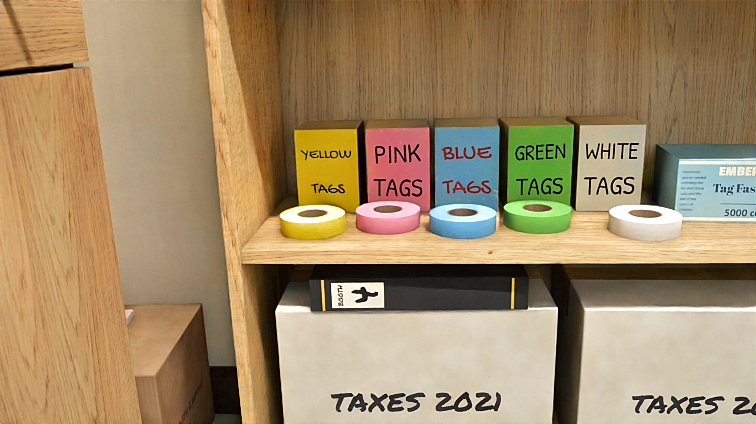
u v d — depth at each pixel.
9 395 0.600
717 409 0.876
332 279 0.861
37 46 0.648
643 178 1.078
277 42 1.060
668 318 0.848
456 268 0.885
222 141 0.802
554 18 1.021
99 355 0.766
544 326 0.870
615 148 0.946
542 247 0.823
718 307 0.847
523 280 0.850
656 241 0.832
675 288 0.912
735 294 0.885
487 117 1.045
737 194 0.887
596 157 0.951
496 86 1.056
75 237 0.717
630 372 0.874
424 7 1.031
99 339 0.767
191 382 1.104
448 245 0.841
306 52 1.064
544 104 1.058
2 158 0.593
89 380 0.743
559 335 1.041
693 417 0.884
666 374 0.870
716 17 1.002
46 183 0.662
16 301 0.612
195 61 1.092
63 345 0.691
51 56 0.672
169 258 1.193
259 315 0.937
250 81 0.899
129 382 0.842
